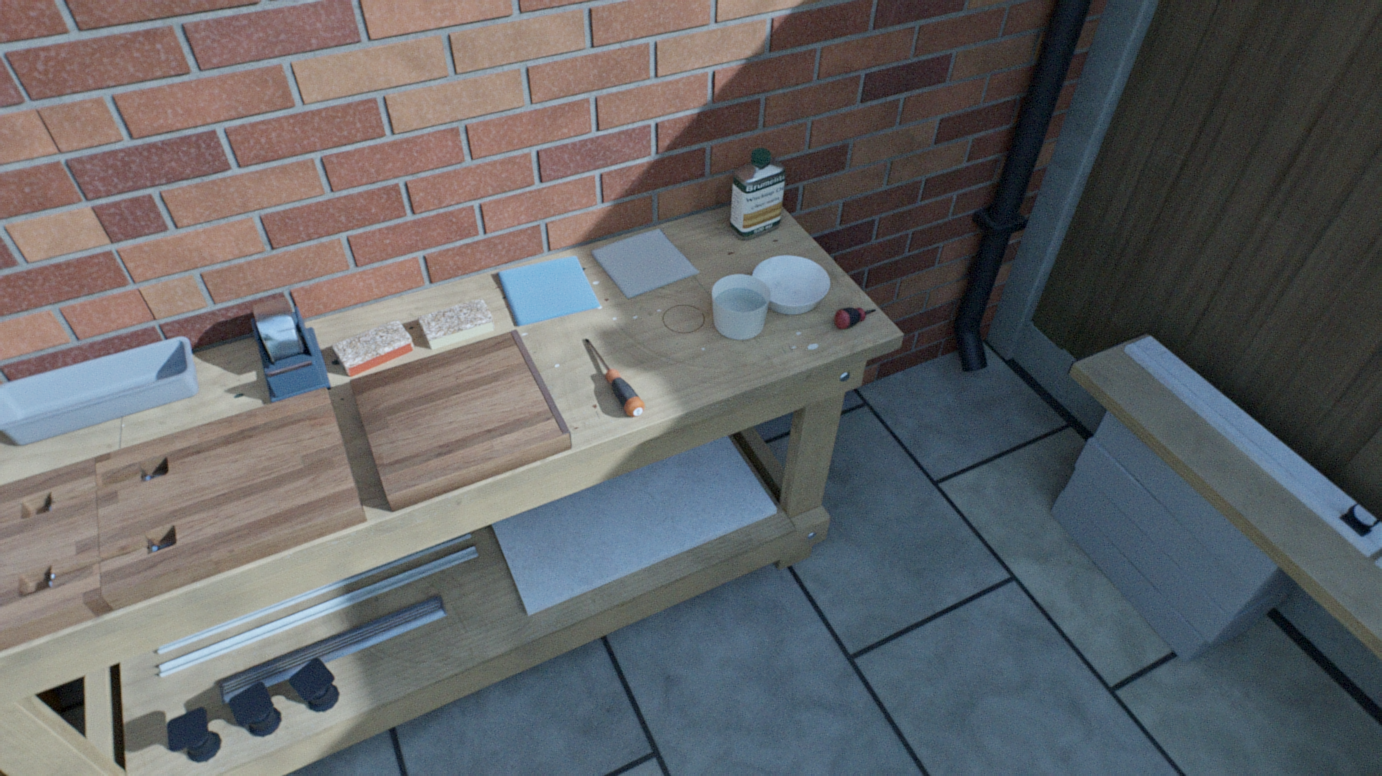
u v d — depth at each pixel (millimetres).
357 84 1293
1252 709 1856
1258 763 1778
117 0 1093
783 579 2046
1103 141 2061
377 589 1747
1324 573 1579
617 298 1578
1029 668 1908
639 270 1625
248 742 1538
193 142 1244
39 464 1292
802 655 1917
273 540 1177
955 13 1729
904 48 1723
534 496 1389
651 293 1589
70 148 1177
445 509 1284
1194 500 1762
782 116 1697
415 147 1399
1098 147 2071
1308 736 1819
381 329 1469
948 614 1994
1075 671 1906
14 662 1104
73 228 1247
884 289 2222
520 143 1479
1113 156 2036
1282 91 1652
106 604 1118
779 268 1627
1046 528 2163
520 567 1772
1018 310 2449
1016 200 2085
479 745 1767
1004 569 2079
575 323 1530
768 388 1452
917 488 2238
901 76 1770
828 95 1714
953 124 1933
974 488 2243
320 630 1687
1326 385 1750
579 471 1399
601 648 1917
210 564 1154
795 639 1942
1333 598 1548
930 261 2232
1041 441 2356
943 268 2276
